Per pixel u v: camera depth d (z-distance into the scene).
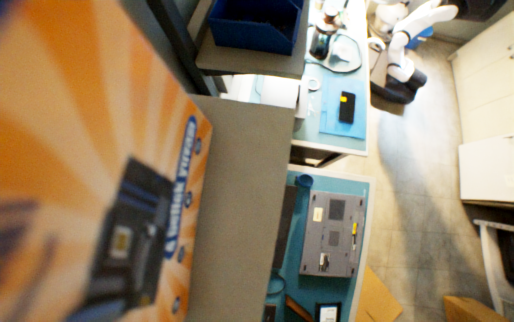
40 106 0.057
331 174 0.834
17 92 0.051
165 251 0.167
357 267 0.708
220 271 0.235
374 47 1.738
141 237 0.129
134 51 0.104
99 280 0.087
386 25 1.703
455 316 1.272
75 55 0.067
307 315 0.651
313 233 0.748
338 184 0.821
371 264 1.474
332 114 0.883
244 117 0.285
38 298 0.062
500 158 1.259
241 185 0.262
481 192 1.351
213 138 0.278
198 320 0.218
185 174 0.204
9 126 0.050
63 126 0.066
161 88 0.141
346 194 0.781
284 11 0.390
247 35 0.355
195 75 0.444
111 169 0.098
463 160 1.571
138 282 0.123
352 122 0.863
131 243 0.117
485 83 1.481
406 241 1.505
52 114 0.061
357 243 0.732
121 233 0.107
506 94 1.323
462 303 1.283
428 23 1.070
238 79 0.863
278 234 0.757
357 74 0.936
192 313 0.221
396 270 1.448
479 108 1.513
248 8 0.399
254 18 0.401
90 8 0.069
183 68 0.451
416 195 1.599
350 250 0.727
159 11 0.262
